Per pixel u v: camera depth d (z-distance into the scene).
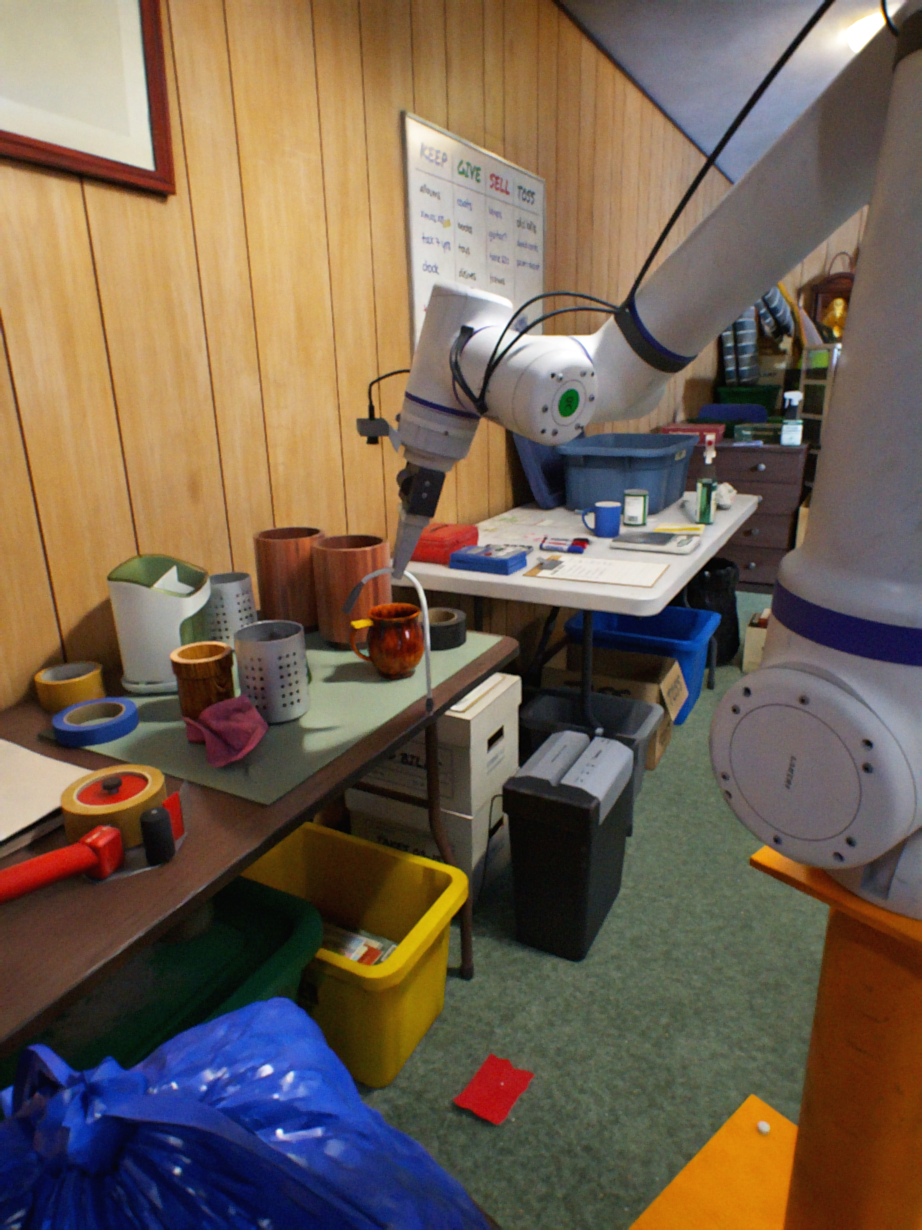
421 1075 1.423
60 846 0.860
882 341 0.493
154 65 1.297
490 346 0.838
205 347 1.501
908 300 0.475
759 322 6.785
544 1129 1.317
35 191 1.176
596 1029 1.513
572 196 2.982
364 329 1.936
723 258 0.742
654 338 0.829
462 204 2.256
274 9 1.547
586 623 2.002
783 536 4.121
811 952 1.696
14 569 1.221
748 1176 1.222
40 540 1.253
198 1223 0.285
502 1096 1.378
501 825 2.074
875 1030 0.788
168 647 1.224
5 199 1.139
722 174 5.110
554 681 2.519
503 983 1.630
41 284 1.202
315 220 1.729
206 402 1.520
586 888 1.612
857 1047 0.807
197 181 1.436
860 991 0.791
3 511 1.194
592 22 2.824
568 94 2.832
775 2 2.699
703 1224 1.155
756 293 0.767
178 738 1.101
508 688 1.875
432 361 0.902
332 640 1.421
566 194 2.930
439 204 2.148
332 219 1.779
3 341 1.164
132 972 1.128
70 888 0.789
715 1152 1.260
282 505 1.752
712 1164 1.241
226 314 1.537
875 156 0.636
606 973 1.651
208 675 1.131
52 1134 0.285
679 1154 1.271
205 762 1.031
